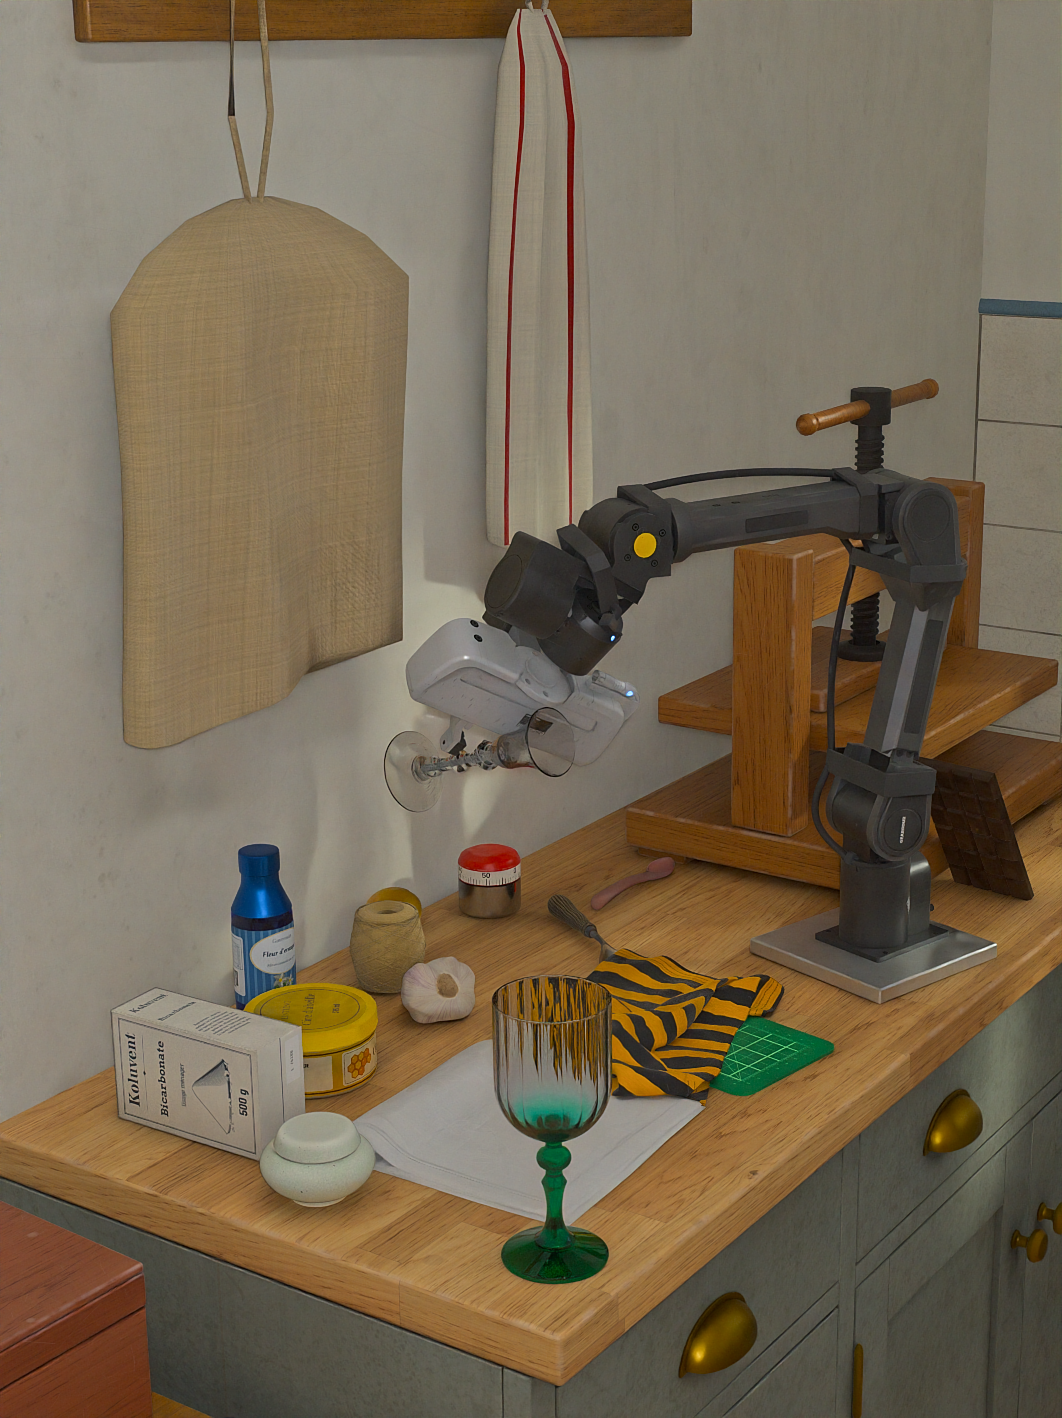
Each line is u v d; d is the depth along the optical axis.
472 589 2.289
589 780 2.529
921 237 3.017
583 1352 1.532
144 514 1.791
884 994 2.016
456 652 1.884
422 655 1.912
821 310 2.815
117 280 1.820
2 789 1.800
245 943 1.952
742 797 2.298
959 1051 2.079
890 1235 2.010
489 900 2.220
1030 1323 2.355
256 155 1.932
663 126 2.454
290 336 1.894
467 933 2.193
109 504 1.850
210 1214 1.677
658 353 2.515
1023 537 3.249
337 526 1.989
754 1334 1.749
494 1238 1.630
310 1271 1.628
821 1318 1.913
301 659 1.977
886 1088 1.890
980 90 3.100
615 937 2.177
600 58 2.336
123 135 1.802
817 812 2.108
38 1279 1.593
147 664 1.823
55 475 1.796
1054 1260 2.413
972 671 2.458
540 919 2.225
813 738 2.286
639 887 2.305
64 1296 1.571
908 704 2.039
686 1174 1.718
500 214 2.139
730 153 2.578
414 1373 1.592
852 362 2.906
